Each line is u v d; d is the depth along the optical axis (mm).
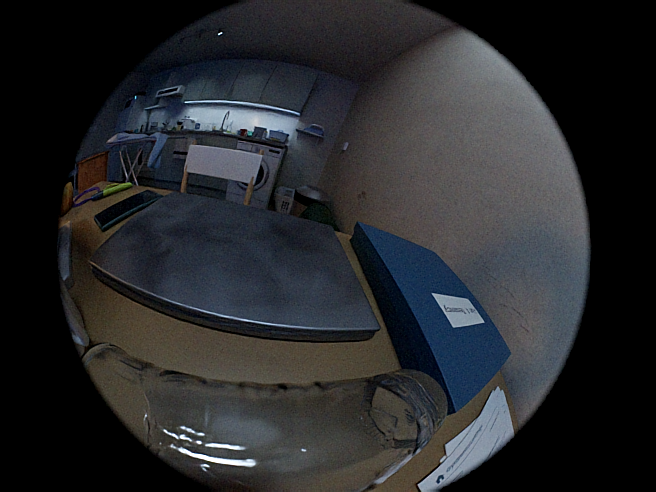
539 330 87
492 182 253
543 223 117
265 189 2021
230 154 552
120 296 69
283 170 2414
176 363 68
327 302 153
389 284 194
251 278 142
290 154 2289
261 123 1931
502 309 196
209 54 735
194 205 204
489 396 86
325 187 1993
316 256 213
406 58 575
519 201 179
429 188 485
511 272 195
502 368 135
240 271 144
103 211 95
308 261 197
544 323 80
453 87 299
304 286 160
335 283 181
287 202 2179
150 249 107
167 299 85
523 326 131
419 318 140
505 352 120
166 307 88
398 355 146
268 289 140
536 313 109
